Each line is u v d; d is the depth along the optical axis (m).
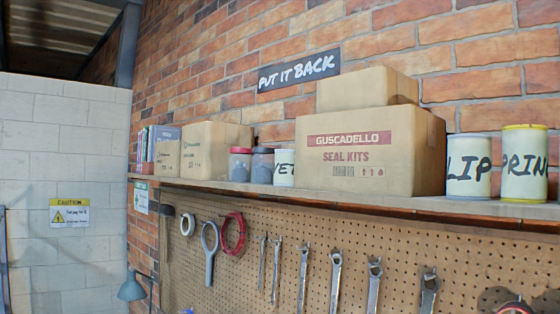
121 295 1.456
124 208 2.478
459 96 0.717
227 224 1.361
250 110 1.316
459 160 0.543
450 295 0.686
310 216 1.028
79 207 2.237
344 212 0.925
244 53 1.366
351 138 0.681
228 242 1.352
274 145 1.201
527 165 0.470
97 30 3.519
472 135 0.528
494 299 0.610
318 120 0.749
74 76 5.420
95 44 3.960
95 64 3.888
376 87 0.660
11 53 4.038
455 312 0.672
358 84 0.699
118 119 2.434
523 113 0.607
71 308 2.167
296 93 1.127
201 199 1.528
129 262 2.435
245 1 1.384
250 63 1.331
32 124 2.001
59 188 2.140
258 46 1.297
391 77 0.664
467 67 0.701
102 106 2.344
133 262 2.357
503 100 0.639
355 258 0.893
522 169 0.475
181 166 1.268
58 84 2.111
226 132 1.161
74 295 2.189
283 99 1.175
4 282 1.818
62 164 2.154
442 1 0.741
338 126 0.709
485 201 0.511
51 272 2.084
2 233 1.827
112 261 2.404
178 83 1.841
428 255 0.736
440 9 0.746
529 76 0.595
